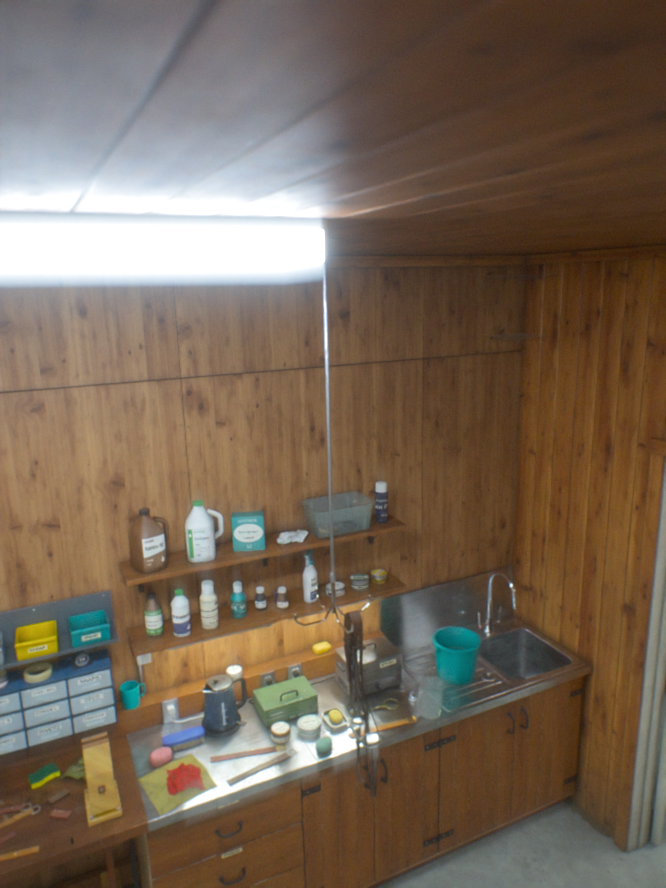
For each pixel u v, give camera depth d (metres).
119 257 1.199
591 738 3.426
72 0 0.314
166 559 2.751
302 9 0.332
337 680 3.227
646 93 0.496
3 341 2.464
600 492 3.164
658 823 3.283
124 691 2.866
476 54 0.402
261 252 1.310
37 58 0.391
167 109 0.508
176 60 0.405
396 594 3.505
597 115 0.559
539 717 3.292
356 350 3.109
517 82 0.461
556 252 3.257
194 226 1.244
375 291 3.088
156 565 2.705
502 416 3.574
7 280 2.428
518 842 3.374
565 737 3.413
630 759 3.178
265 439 3.002
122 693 2.874
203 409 2.849
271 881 2.770
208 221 1.273
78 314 2.556
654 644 3.032
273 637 3.237
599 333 3.051
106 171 0.762
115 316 2.615
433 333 3.275
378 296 3.100
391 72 0.433
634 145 0.699
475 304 3.347
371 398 3.198
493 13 0.342
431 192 1.004
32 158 0.678
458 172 0.831
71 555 2.734
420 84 0.460
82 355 2.593
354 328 3.081
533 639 3.647
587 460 3.214
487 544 3.718
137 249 1.210
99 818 2.419
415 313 3.206
